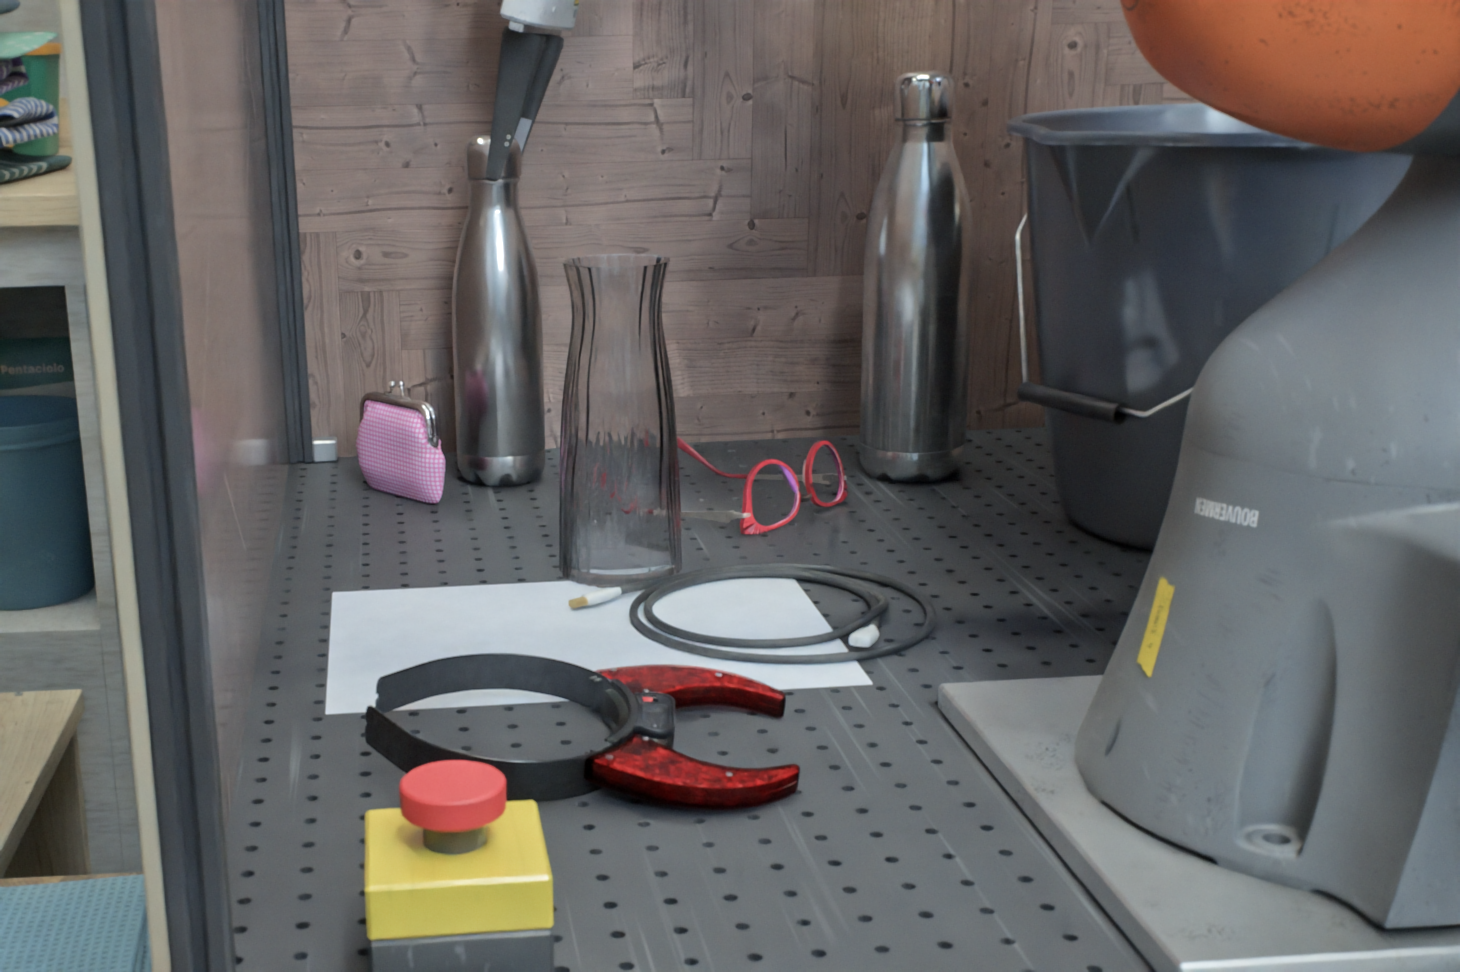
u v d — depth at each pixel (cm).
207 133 90.4
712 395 153.0
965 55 146.7
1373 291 72.5
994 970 69.7
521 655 96.5
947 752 89.8
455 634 107.8
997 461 145.8
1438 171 74.8
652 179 147.1
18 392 218.0
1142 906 71.3
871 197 149.3
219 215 94.9
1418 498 69.9
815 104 146.6
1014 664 101.4
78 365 179.1
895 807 83.8
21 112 178.4
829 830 81.6
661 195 147.5
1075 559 120.0
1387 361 70.5
